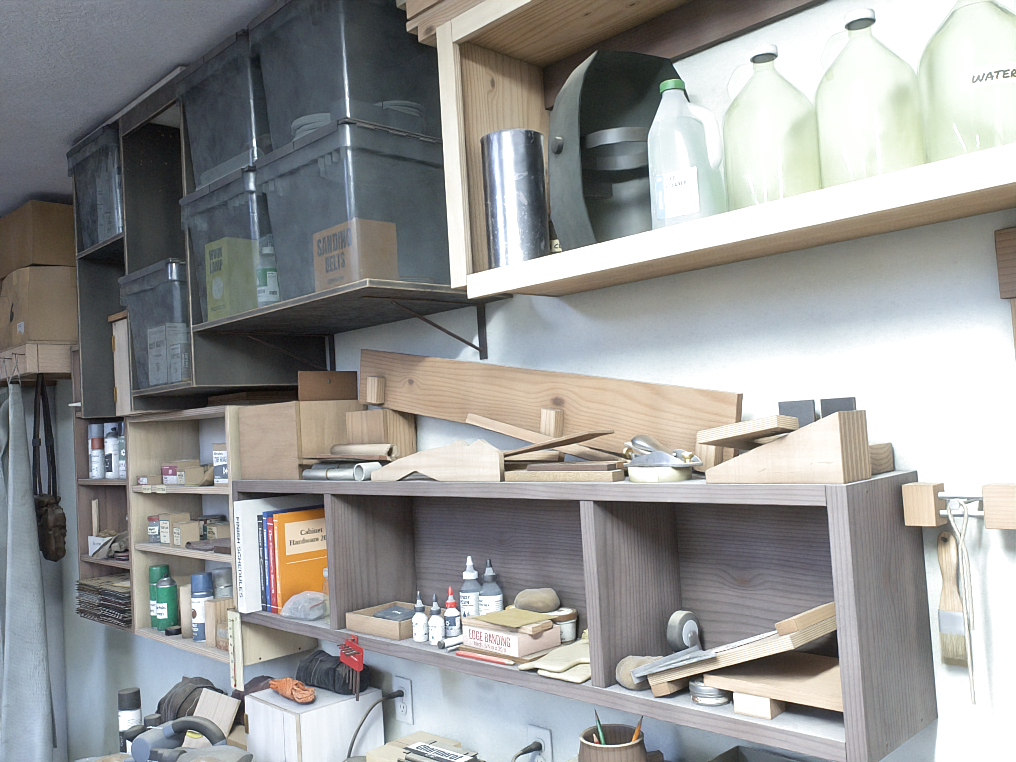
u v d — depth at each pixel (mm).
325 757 2187
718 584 1633
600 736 1614
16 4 1964
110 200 2722
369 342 2411
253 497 2463
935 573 1366
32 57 2233
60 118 2655
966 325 1331
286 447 2285
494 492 1703
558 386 1801
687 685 1463
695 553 1668
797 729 1270
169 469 2822
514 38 1763
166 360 2437
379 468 1981
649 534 1636
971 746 1331
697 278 1666
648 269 1626
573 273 1488
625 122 1695
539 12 1657
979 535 1320
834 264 1476
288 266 2253
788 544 1533
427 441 2238
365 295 1847
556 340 1922
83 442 3340
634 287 1771
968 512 1269
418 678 2272
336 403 2339
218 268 2226
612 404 1703
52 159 3024
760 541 1571
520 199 1644
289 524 2349
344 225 1827
